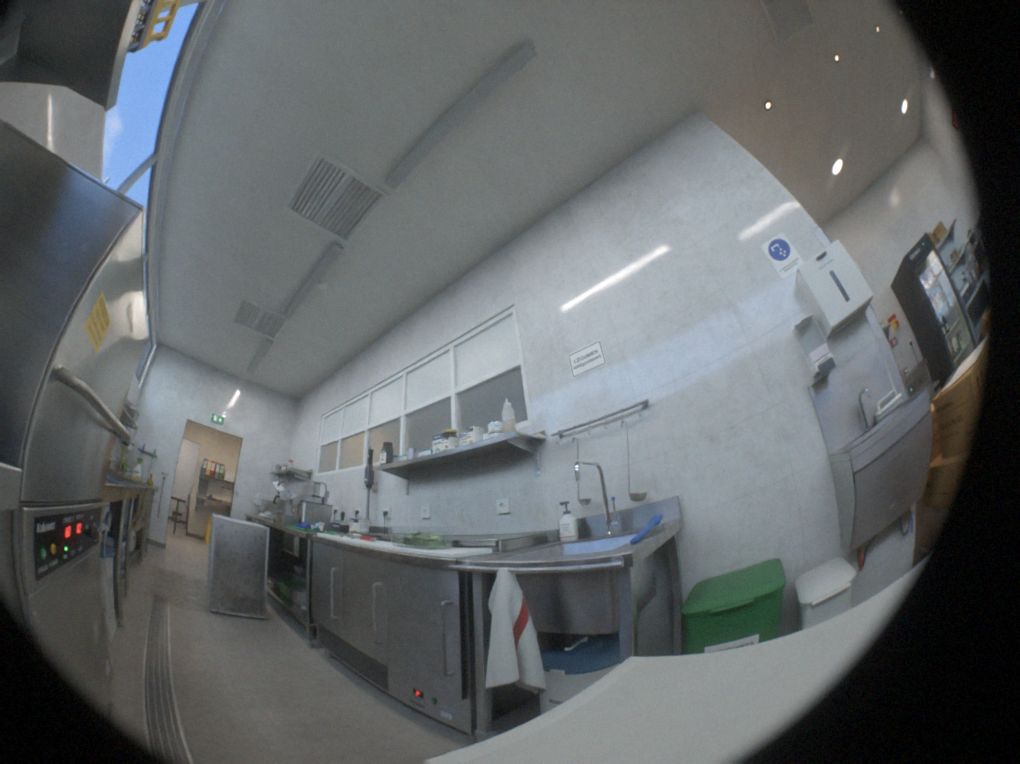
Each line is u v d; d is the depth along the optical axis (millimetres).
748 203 1189
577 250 2024
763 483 759
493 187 2195
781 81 1176
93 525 381
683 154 1595
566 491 1423
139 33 295
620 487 1234
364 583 1183
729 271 1204
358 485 2818
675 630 641
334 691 780
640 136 1810
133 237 475
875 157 1173
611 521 1092
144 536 1719
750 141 1658
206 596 1582
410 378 2971
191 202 2064
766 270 1046
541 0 1191
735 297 1146
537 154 1982
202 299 3048
